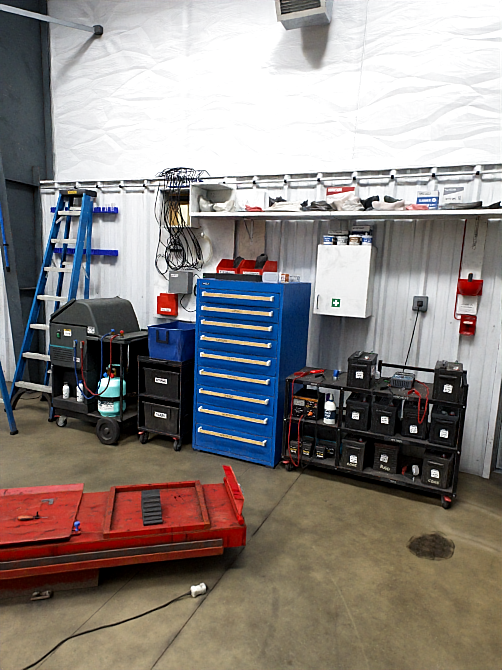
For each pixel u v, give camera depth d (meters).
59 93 5.211
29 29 5.035
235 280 3.604
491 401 3.594
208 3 4.385
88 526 2.303
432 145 3.739
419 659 1.933
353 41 3.891
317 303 3.727
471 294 3.503
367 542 2.720
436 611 2.205
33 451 3.777
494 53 3.486
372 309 3.906
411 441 3.163
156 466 3.589
